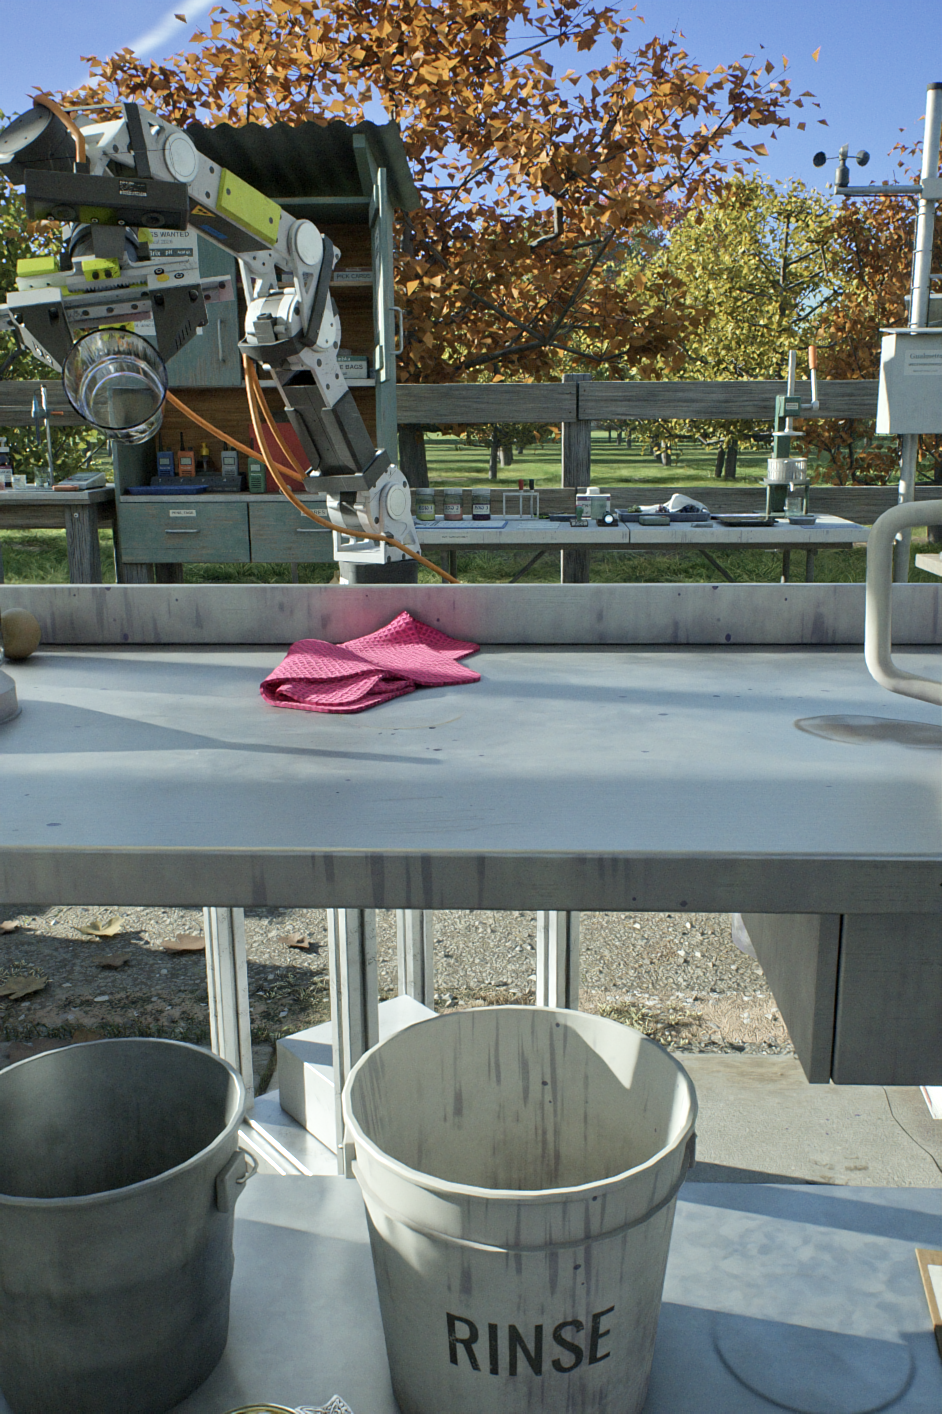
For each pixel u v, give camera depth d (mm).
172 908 2764
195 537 3970
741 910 637
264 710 945
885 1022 678
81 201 952
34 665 1126
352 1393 1033
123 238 995
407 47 8241
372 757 812
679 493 4493
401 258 8444
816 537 3728
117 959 2482
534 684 1029
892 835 653
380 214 3316
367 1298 1145
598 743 842
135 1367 984
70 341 997
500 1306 900
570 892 639
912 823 672
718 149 10632
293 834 663
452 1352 928
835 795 723
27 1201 914
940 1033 678
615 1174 1113
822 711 927
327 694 962
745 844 641
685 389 4407
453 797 725
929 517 773
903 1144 1848
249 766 793
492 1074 1140
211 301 1024
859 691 993
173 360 3841
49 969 2462
